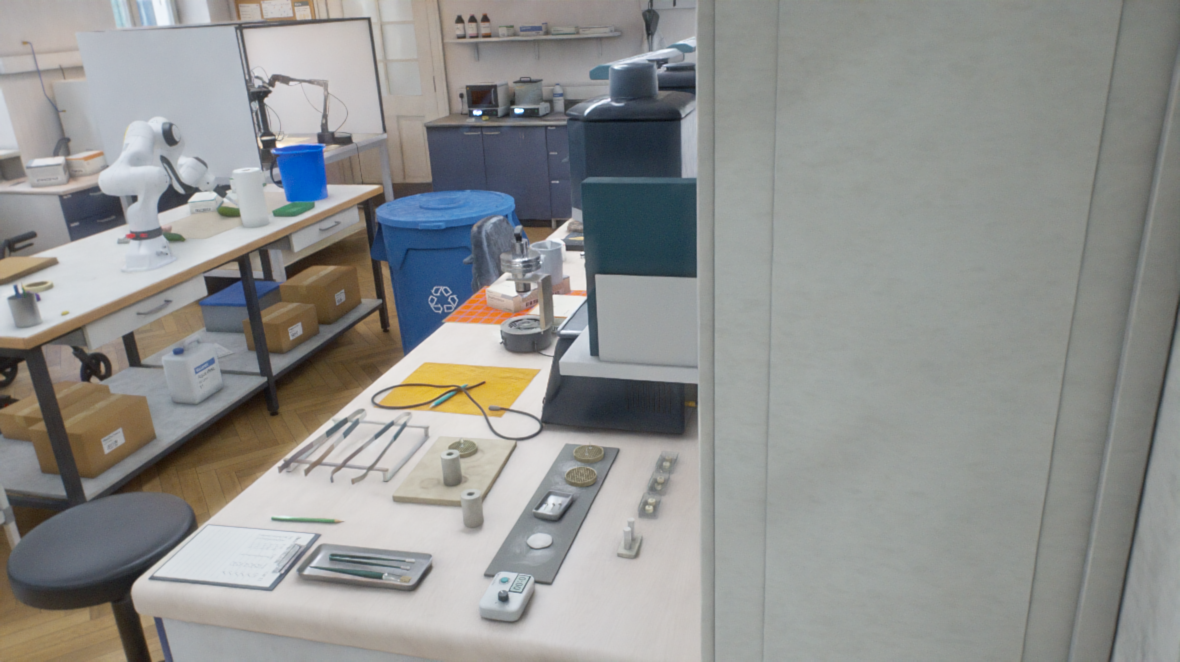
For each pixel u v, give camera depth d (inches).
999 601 32.59
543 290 90.51
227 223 170.05
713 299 31.79
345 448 73.92
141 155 143.28
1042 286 28.25
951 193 27.97
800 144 28.64
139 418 140.06
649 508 62.18
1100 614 31.31
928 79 26.98
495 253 125.01
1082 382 29.11
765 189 29.57
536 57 297.99
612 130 67.24
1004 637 33.07
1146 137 26.13
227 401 155.86
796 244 29.84
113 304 127.39
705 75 29.07
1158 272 26.87
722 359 32.18
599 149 68.04
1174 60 25.28
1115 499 29.70
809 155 28.69
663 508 62.96
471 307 105.90
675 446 71.38
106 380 167.66
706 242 31.09
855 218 29.02
